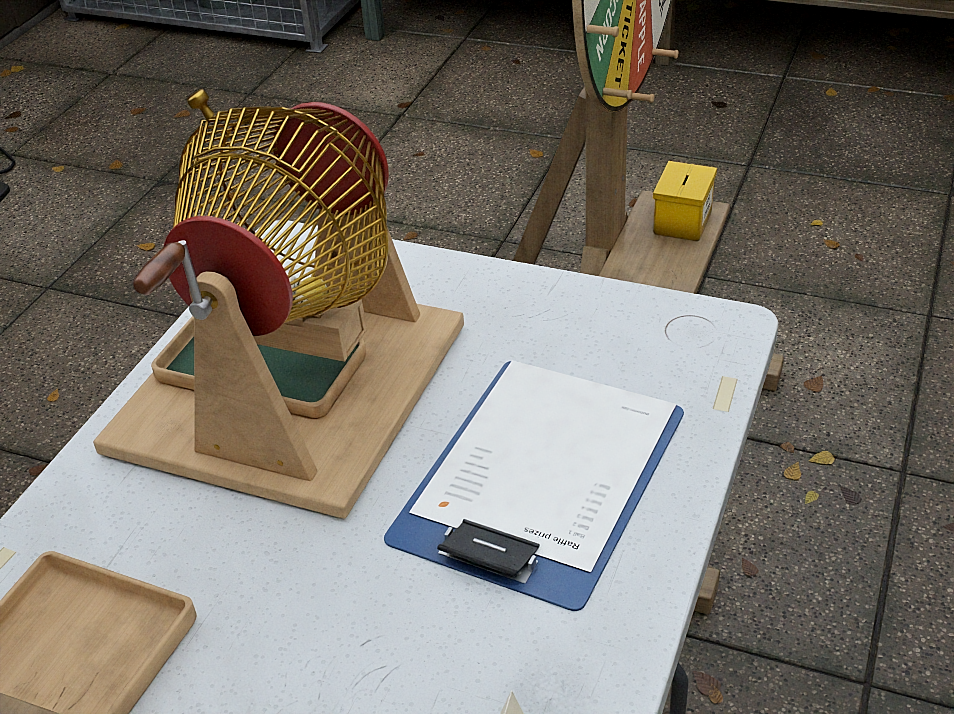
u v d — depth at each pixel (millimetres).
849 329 2631
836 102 3372
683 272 1971
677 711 1862
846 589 2104
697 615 2082
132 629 1208
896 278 2757
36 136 3511
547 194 2036
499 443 1374
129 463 1396
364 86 3618
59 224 3146
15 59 3911
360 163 1356
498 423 1399
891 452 2345
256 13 3915
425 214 3075
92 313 2846
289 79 3684
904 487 2276
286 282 1183
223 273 1206
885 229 2903
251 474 1333
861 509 2240
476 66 3670
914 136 3212
